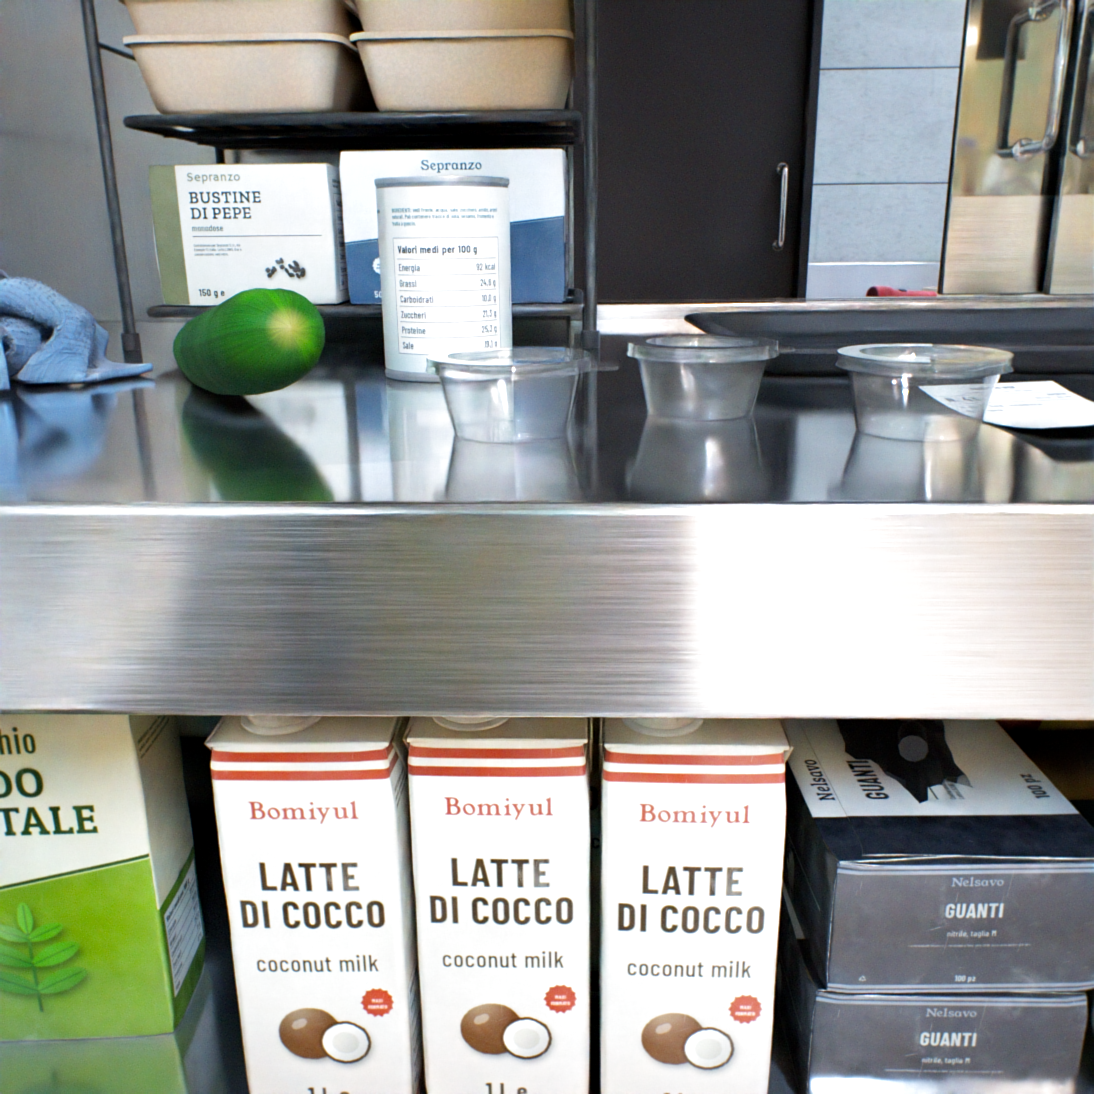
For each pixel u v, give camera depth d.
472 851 0.408
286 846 0.405
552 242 0.756
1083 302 0.974
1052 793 0.472
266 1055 0.436
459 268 0.569
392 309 0.586
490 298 0.583
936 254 2.495
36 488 0.350
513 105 0.730
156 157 0.978
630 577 0.330
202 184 0.751
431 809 0.403
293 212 0.756
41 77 0.961
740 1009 0.421
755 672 0.338
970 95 0.968
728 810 0.394
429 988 0.429
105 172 0.728
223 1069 0.489
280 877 0.409
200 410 0.501
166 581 0.335
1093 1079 0.478
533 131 0.790
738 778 0.390
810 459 0.382
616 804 0.396
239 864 0.408
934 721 0.515
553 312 0.757
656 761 0.390
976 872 0.422
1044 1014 0.442
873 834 0.441
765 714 0.343
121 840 0.476
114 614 0.339
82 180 0.987
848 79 2.387
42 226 1.001
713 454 0.392
